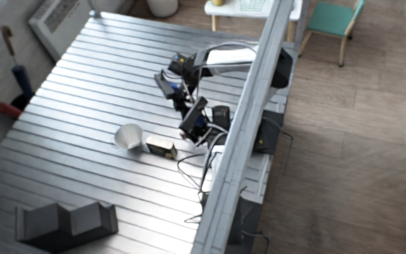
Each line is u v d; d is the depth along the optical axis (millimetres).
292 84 2323
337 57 2414
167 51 1629
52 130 1435
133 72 1575
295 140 2083
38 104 1521
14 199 1277
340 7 2301
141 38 1703
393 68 2313
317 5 2334
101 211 1115
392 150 1988
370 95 2211
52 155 1367
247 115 417
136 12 2902
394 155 1970
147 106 1458
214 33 1666
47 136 1421
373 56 2386
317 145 2051
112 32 1740
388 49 2408
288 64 974
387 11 2614
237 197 374
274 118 1331
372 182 1896
